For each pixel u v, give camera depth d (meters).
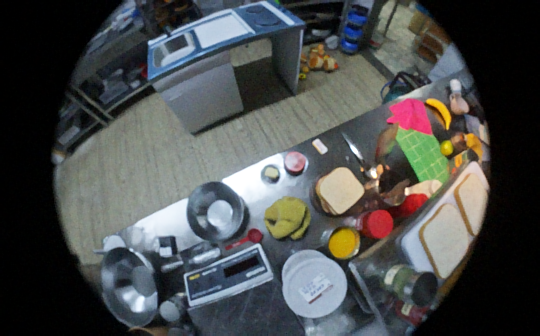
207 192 0.530
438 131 0.609
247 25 1.033
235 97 1.417
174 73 0.960
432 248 0.206
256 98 1.748
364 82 1.806
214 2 1.673
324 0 1.489
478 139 0.582
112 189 1.467
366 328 0.330
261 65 1.925
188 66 0.970
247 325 0.342
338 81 1.809
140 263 0.468
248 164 1.508
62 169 1.588
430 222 0.220
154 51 1.024
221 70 1.120
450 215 0.220
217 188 0.529
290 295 0.282
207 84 1.169
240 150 1.555
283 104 1.709
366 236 0.442
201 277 0.429
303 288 0.285
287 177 0.566
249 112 1.690
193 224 0.482
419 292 0.142
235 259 0.452
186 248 0.463
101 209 1.394
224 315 0.352
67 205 1.408
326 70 1.828
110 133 1.717
